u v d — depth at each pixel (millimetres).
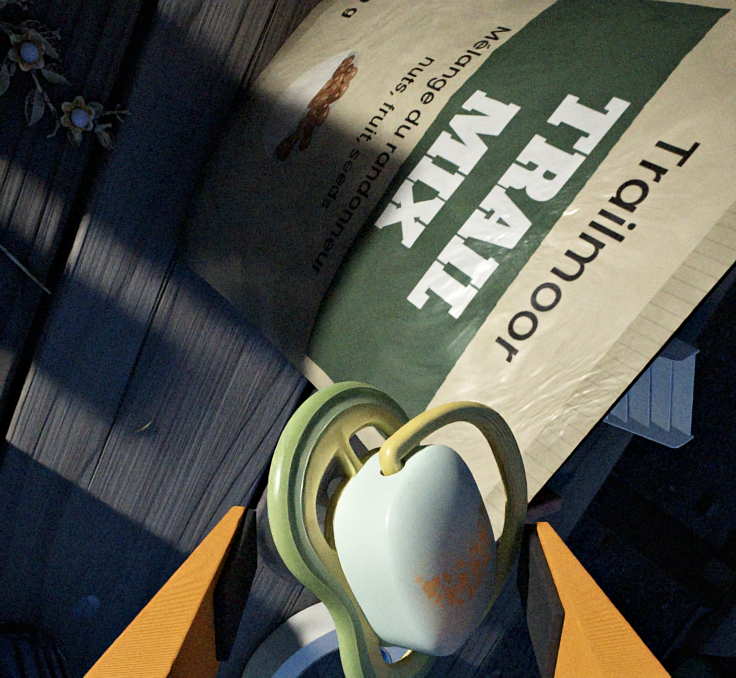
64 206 303
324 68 278
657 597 2400
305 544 127
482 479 200
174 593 122
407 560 125
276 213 272
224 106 312
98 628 420
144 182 312
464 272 217
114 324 337
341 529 130
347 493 132
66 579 394
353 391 137
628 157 202
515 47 230
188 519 410
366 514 127
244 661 488
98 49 281
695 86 198
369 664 141
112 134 296
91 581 402
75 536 383
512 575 576
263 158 281
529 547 149
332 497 132
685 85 199
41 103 278
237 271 284
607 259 197
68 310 325
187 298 346
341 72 268
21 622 395
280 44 309
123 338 342
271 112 286
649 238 193
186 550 420
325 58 282
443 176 227
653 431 487
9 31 264
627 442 556
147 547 407
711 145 191
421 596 128
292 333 258
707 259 182
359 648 138
